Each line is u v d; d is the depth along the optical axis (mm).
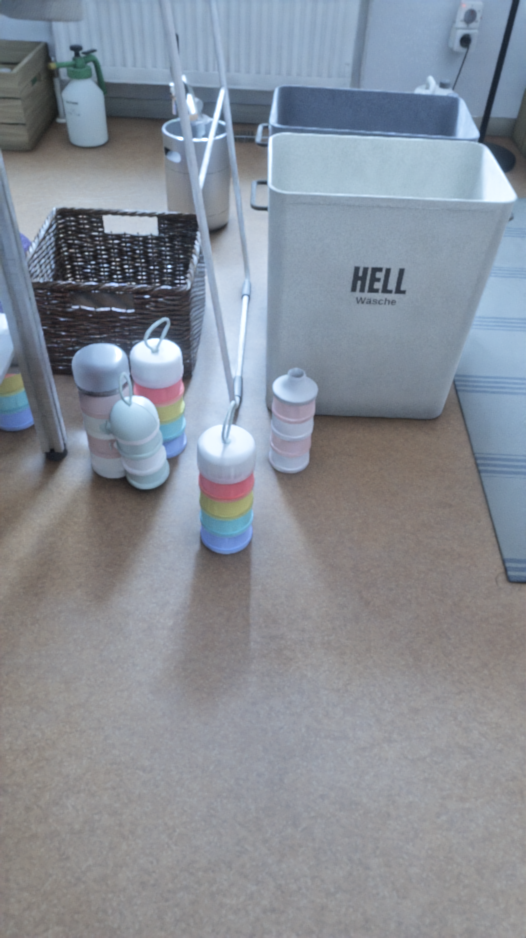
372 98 1304
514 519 1077
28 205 1831
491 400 1293
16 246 876
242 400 1273
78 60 2006
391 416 1247
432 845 739
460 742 822
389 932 681
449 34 2163
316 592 970
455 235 984
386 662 895
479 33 2159
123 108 2343
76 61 2007
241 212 1475
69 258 1454
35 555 998
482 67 2227
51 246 1361
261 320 1471
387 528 1061
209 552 1014
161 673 872
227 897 697
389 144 1118
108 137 2214
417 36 2170
